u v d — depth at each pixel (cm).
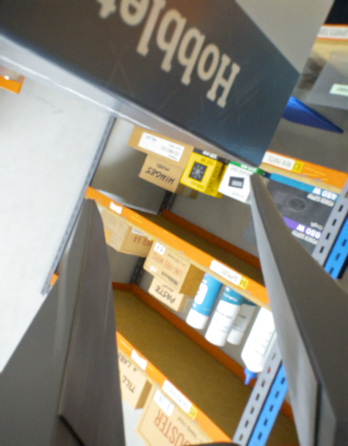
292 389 15.8
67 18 5.2
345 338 11.9
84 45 5.5
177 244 168.6
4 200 199.5
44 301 14.0
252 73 8.3
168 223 230.5
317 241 138.4
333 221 136.1
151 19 6.1
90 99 8.7
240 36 7.7
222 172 177.6
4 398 12.3
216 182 178.6
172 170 198.3
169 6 6.3
